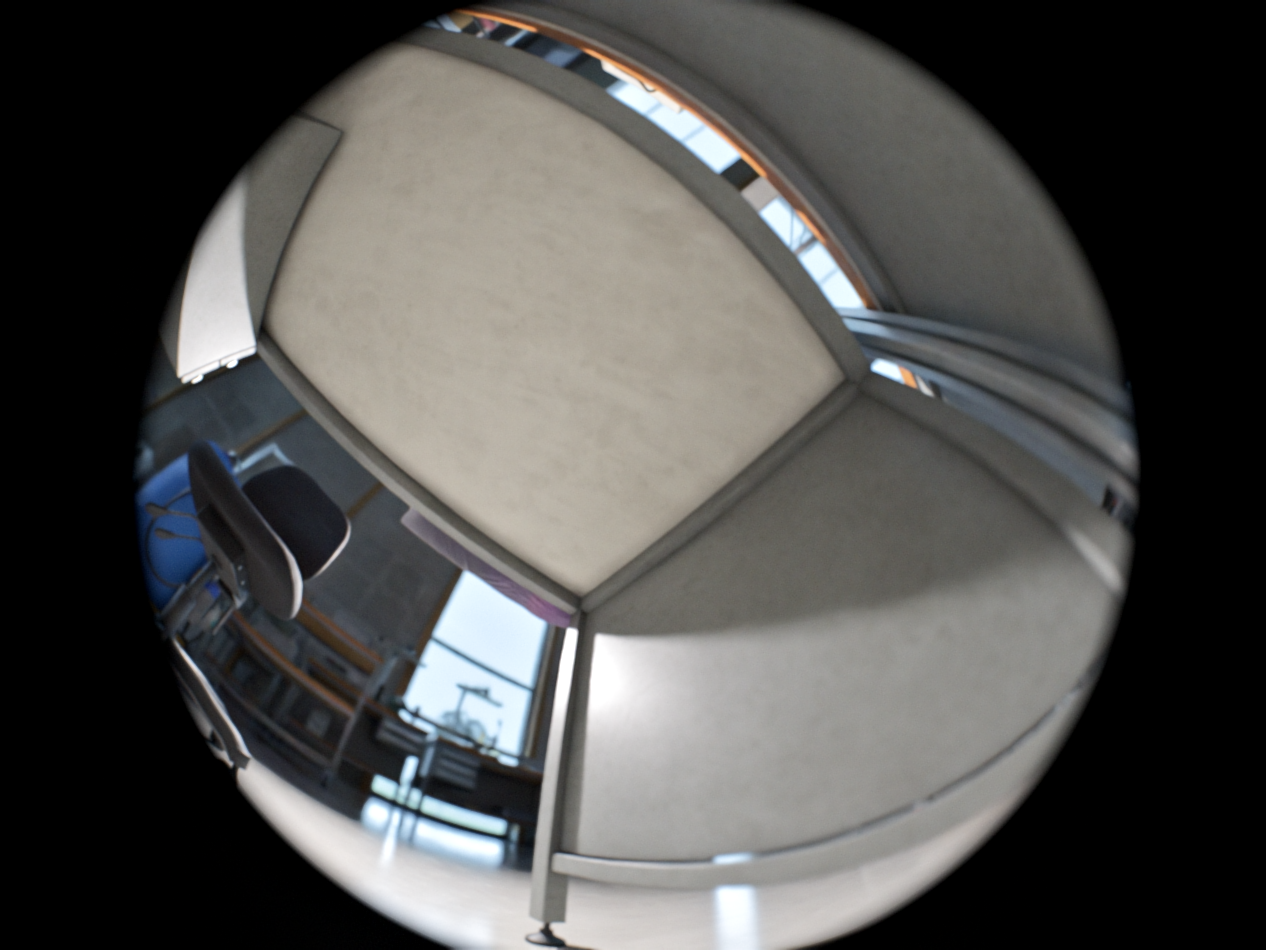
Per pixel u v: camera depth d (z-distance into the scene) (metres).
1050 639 0.093
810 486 0.443
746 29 0.104
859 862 0.091
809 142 0.240
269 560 0.351
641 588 0.614
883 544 0.296
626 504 0.613
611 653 0.545
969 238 0.164
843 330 0.414
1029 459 0.166
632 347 0.478
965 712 0.127
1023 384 0.155
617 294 0.438
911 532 0.273
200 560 0.551
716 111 0.277
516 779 2.678
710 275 0.422
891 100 0.096
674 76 0.236
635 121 0.274
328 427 0.485
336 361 0.459
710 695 0.344
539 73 0.216
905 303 0.370
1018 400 0.172
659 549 0.622
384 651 2.831
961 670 0.153
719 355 0.481
